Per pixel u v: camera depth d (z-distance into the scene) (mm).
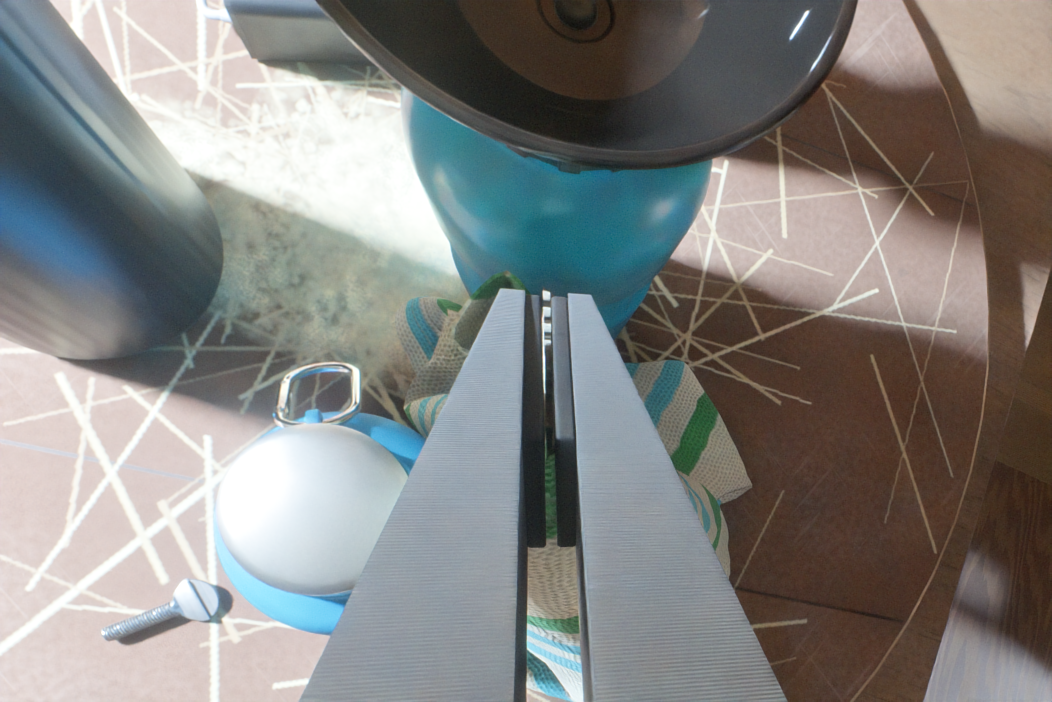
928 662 446
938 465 428
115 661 310
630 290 270
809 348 410
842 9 169
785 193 411
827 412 411
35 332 273
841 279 418
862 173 425
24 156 203
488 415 79
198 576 320
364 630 56
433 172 217
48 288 247
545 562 140
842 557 408
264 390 333
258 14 312
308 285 340
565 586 156
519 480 72
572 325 98
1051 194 492
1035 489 1535
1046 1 499
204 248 303
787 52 179
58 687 303
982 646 1478
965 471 432
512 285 219
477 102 163
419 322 334
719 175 401
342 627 56
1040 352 1557
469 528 66
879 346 422
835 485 409
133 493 316
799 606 399
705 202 398
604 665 57
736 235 402
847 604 407
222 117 334
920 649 445
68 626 306
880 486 417
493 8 181
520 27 183
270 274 335
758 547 395
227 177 333
